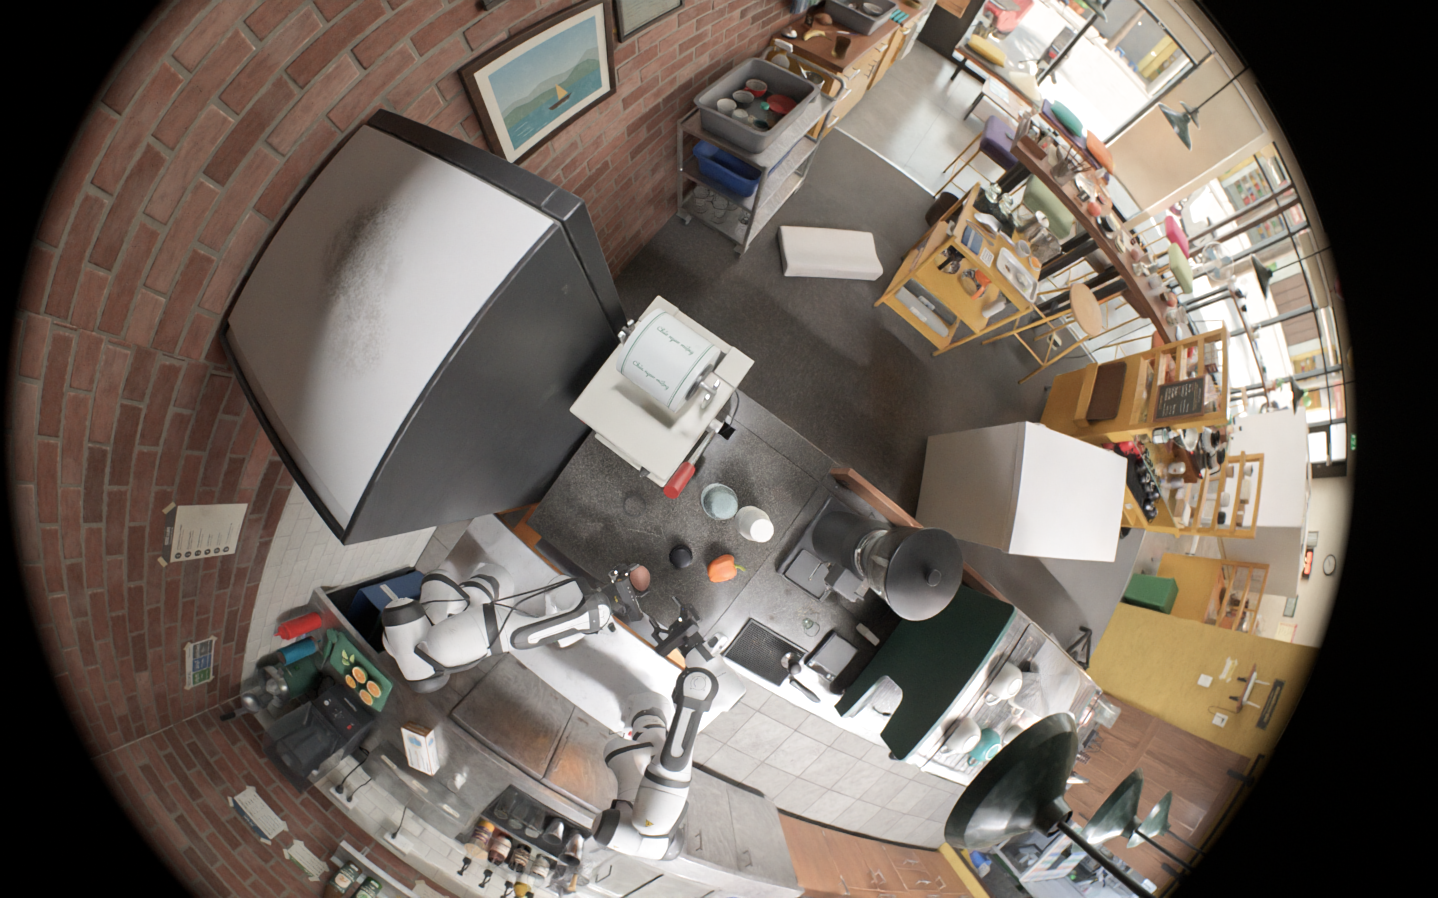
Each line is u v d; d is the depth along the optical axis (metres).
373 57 0.411
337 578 1.367
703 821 1.447
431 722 1.166
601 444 1.244
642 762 0.921
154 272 0.256
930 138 2.379
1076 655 1.929
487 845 1.019
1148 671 1.328
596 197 1.510
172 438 0.426
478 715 1.322
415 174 0.480
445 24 0.473
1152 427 1.090
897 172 2.335
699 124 1.442
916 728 0.748
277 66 0.254
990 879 1.404
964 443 1.778
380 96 0.500
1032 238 1.335
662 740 1.040
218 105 0.203
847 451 2.161
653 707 1.213
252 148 0.329
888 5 1.389
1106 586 2.055
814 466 1.238
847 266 2.135
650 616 1.094
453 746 1.157
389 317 0.458
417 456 0.504
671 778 0.679
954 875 1.406
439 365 0.452
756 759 1.995
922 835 1.875
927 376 2.200
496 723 1.348
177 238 0.276
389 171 0.482
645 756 0.942
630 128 1.322
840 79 1.374
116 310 0.195
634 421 0.838
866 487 1.083
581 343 0.794
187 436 0.472
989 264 1.370
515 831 1.106
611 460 1.240
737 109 1.320
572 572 1.859
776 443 1.244
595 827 0.623
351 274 0.465
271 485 0.815
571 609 0.844
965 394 2.191
